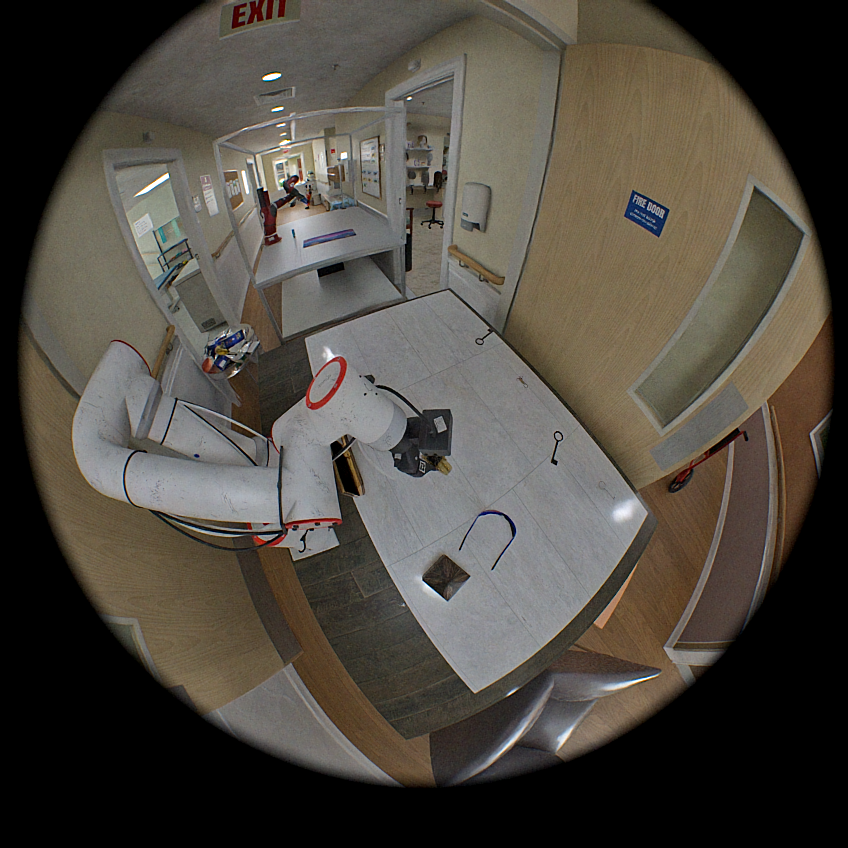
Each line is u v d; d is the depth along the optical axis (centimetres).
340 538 50.6
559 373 92.1
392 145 161.3
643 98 17.0
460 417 78.3
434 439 32.8
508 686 19.4
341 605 37.5
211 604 32.0
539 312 93.7
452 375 90.2
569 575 41.5
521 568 45.4
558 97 41.4
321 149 454.2
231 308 210.3
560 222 67.3
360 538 51.4
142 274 60.6
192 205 117.6
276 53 42.2
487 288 130.6
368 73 113.1
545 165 63.6
